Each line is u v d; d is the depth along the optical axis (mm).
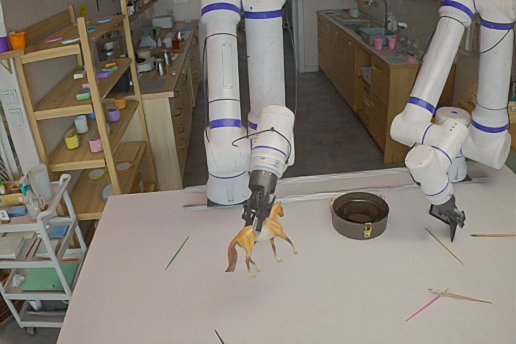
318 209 1668
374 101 3738
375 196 1595
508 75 1355
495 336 1036
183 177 3665
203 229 1600
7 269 2205
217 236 1558
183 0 5524
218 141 1283
